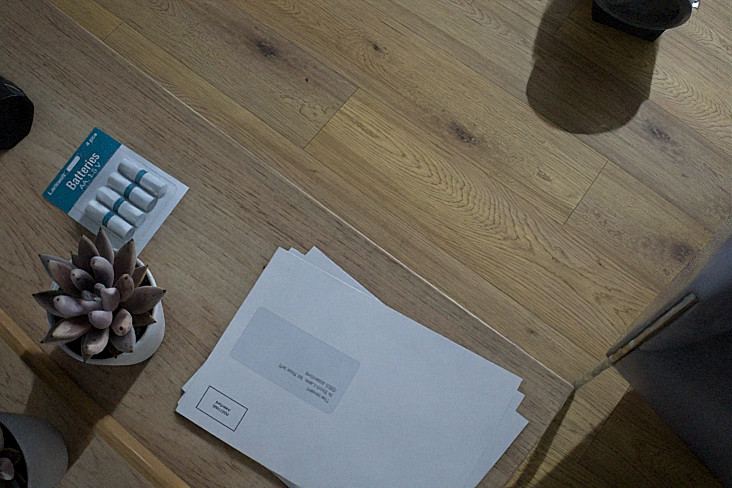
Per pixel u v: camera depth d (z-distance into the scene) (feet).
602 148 5.839
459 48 6.167
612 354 4.124
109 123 2.374
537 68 6.101
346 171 5.766
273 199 2.278
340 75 6.072
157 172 2.307
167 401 2.055
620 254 5.521
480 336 2.126
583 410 5.102
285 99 5.994
